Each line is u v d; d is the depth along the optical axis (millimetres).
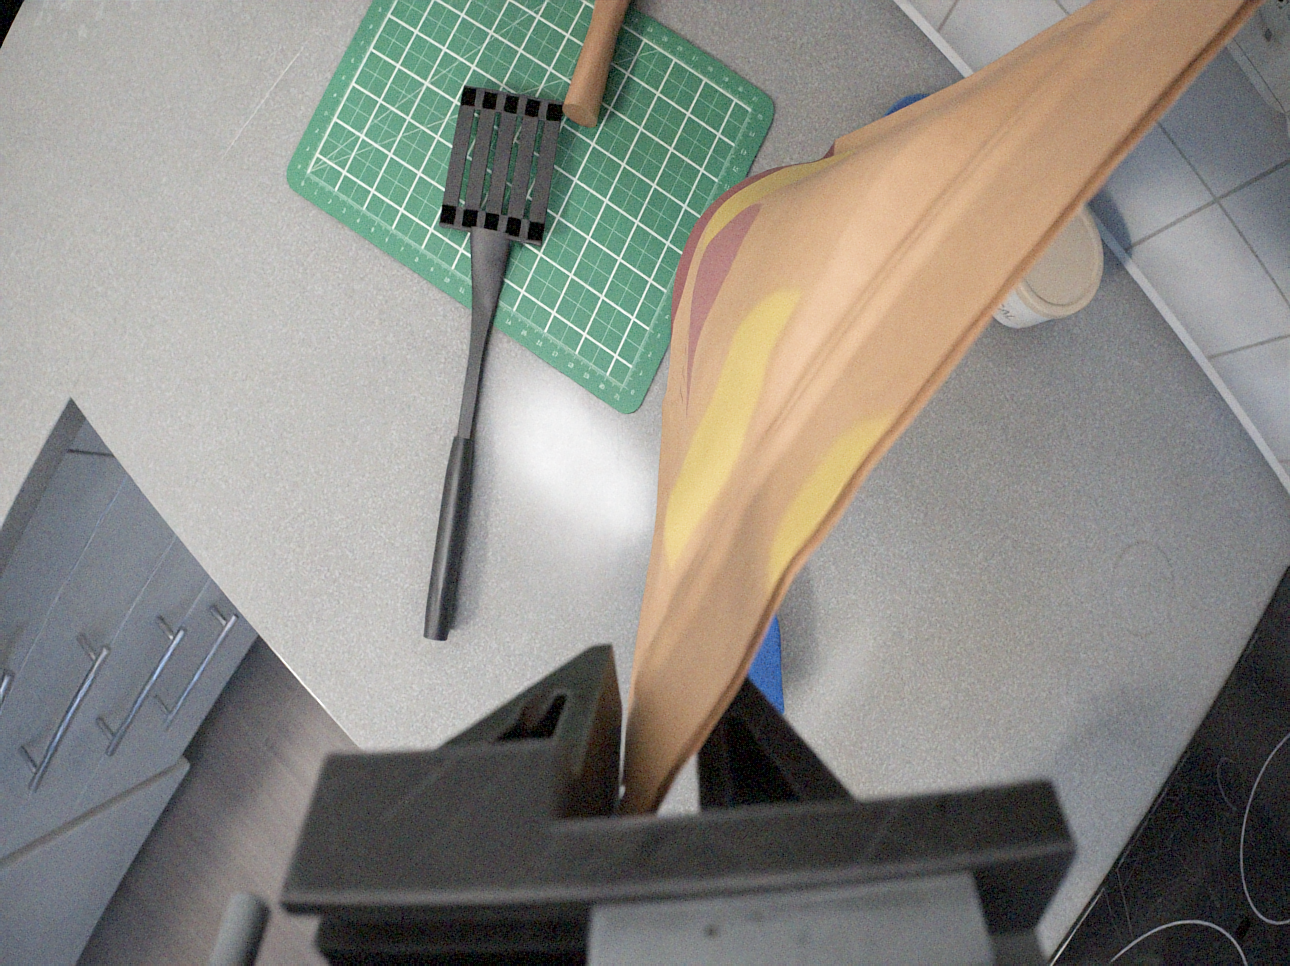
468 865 69
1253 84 303
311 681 460
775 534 97
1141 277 480
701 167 469
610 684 118
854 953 62
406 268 463
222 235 458
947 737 477
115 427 455
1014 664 479
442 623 444
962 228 97
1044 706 480
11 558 529
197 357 457
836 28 475
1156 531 484
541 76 465
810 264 126
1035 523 480
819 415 105
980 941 62
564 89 465
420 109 461
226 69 458
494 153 463
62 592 626
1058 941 481
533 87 464
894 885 66
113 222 455
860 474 88
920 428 477
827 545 474
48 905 945
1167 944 478
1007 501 479
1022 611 479
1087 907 477
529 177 452
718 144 469
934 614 477
